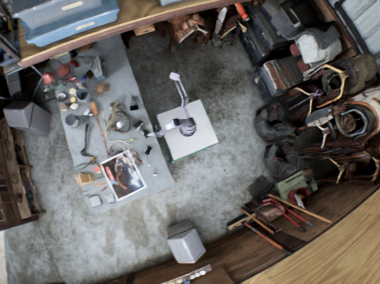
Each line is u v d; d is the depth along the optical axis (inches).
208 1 72.86
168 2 69.07
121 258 118.00
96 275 112.48
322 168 149.20
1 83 126.52
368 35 103.01
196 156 141.40
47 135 132.36
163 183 99.21
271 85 139.10
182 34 130.06
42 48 61.07
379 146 88.81
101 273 113.36
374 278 41.64
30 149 128.16
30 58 60.80
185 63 158.02
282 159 139.76
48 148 130.25
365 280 43.07
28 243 111.07
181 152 109.01
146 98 147.70
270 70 135.21
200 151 142.57
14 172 106.49
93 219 122.52
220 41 166.31
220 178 139.33
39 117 120.45
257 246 98.49
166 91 150.70
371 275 43.44
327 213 96.99
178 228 115.92
